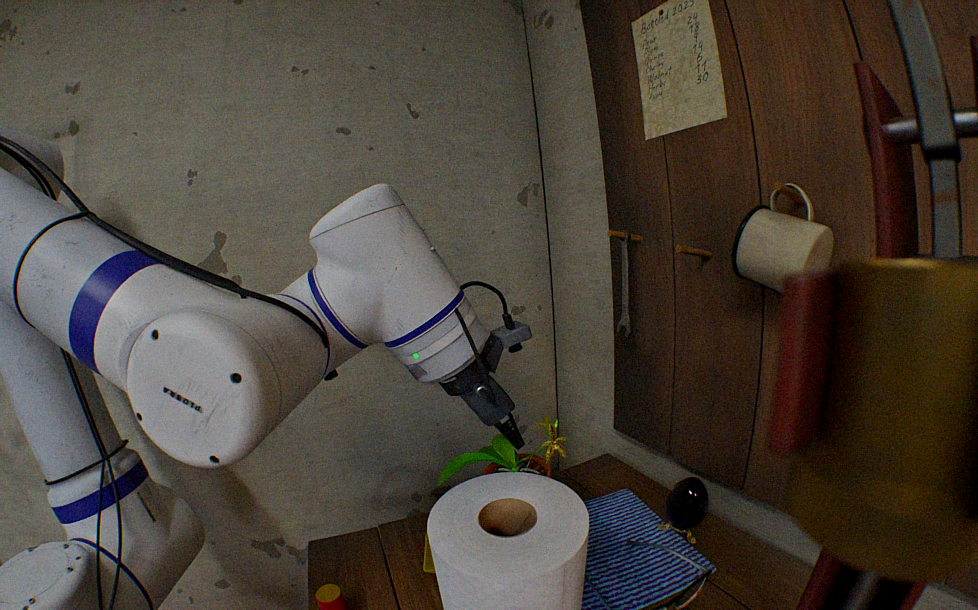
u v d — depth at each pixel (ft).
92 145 1.573
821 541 0.168
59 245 0.542
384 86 2.296
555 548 0.740
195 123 1.850
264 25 1.904
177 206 1.887
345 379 2.449
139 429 1.902
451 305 1.153
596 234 2.388
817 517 0.176
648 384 1.961
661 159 1.636
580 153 2.382
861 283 0.165
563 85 2.383
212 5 1.723
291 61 2.027
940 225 0.255
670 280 1.729
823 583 0.392
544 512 0.866
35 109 1.313
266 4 1.875
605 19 1.712
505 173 2.724
